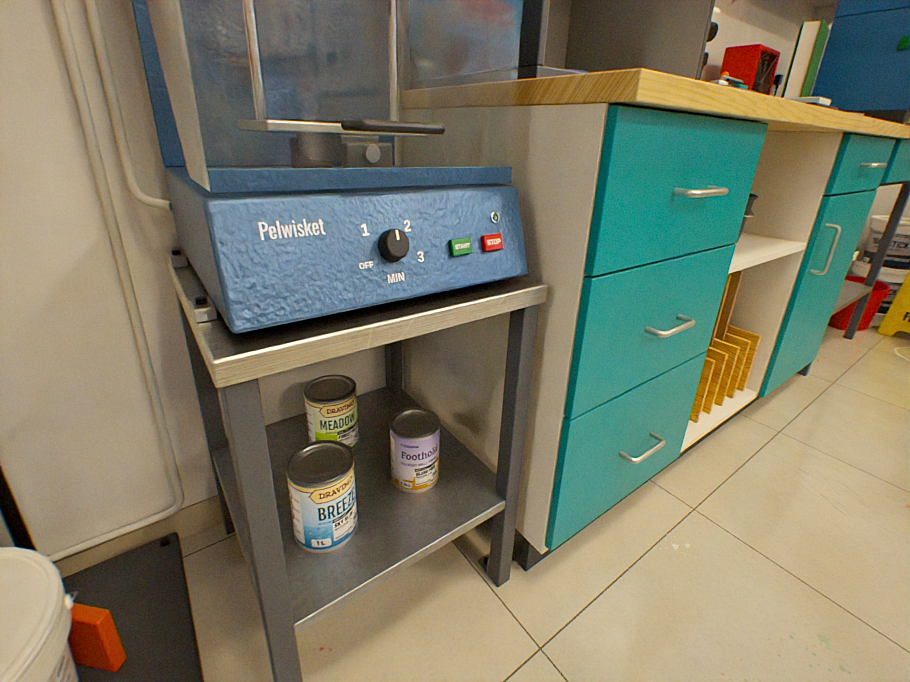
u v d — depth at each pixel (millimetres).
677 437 1119
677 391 1025
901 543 1090
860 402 1698
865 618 911
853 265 2739
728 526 1117
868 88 1572
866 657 841
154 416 905
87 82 695
